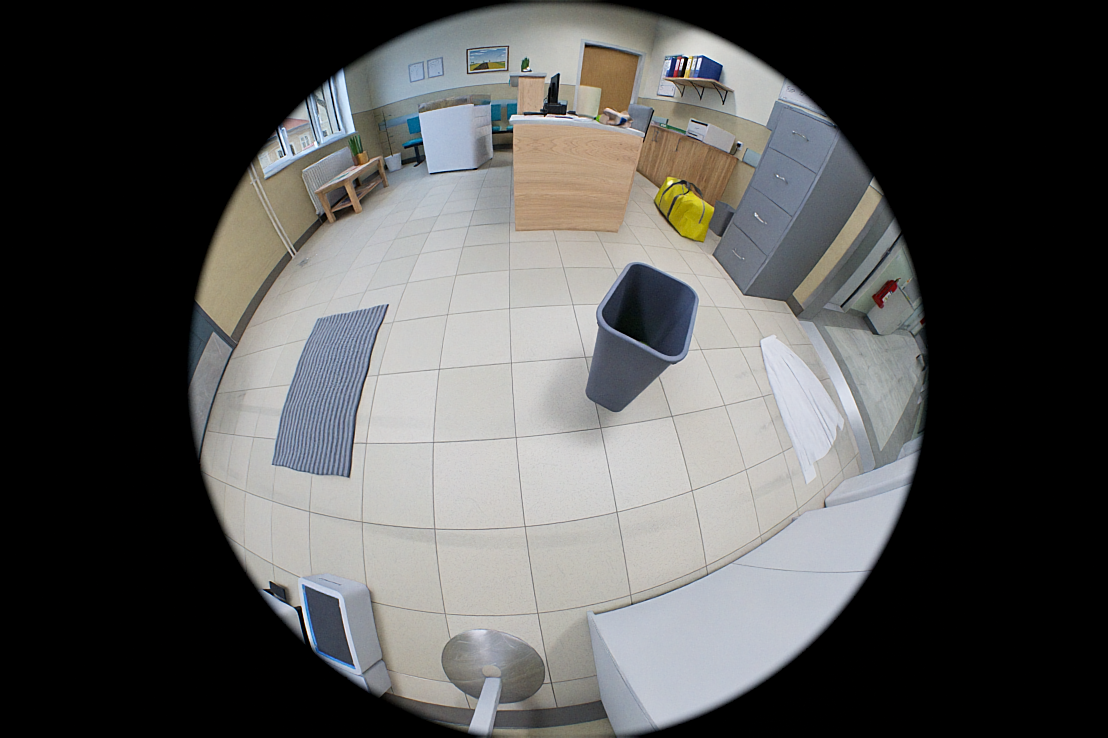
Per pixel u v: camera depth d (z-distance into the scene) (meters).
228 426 0.588
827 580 0.188
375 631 0.379
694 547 0.643
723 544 0.640
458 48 1.365
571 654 0.447
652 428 0.867
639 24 1.114
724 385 0.988
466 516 0.668
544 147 1.011
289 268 1.317
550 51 1.664
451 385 0.894
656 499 0.734
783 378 1.037
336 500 0.607
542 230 1.507
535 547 0.639
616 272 1.316
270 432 0.661
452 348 0.979
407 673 0.316
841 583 0.148
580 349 1.021
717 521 0.687
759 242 1.129
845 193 0.549
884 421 0.947
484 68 1.788
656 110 2.250
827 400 0.982
